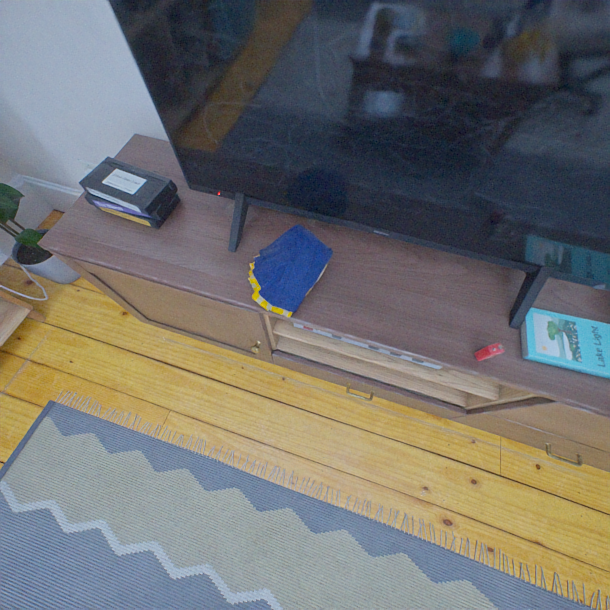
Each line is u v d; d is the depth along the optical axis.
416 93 0.362
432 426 1.026
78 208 0.719
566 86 0.318
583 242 0.472
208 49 0.392
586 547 0.888
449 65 0.330
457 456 0.986
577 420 0.584
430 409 0.884
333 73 0.370
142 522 0.905
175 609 0.823
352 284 0.626
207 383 1.091
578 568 0.867
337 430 1.022
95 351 1.144
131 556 0.870
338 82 0.377
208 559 0.866
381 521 0.909
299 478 0.959
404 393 0.841
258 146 0.500
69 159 1.090
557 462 0.981
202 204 0.725
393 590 0.838
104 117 0.860
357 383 0.879
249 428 1.024
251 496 0.933
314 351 0.885
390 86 0.364
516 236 0.499
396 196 0.503
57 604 0.830
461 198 0.468
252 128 0.474
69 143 1.011
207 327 0.871
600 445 0.677
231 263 0.649
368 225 0.585
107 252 0.663
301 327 0.743
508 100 0.342
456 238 0.543
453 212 0.496
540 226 0.469
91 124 0.901
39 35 0.709
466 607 0.825
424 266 0.646
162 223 0.693
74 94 0.824
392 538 0.887
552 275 0.552
